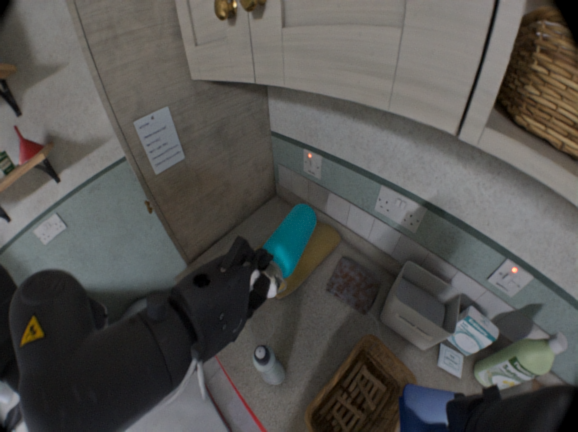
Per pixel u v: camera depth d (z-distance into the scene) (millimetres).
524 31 94
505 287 346
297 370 478
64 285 118
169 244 1222
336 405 398
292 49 217
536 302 288
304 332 545
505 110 162
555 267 235
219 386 1150
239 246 234
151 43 365
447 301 456
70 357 85
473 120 120
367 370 451
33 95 420
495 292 379
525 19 88
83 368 85
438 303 471
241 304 237
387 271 650
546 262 251
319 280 654
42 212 583
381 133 467
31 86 402
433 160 396
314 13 180
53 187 597
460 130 135
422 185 445
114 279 987
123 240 961
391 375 416
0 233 440
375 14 141
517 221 288
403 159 454
